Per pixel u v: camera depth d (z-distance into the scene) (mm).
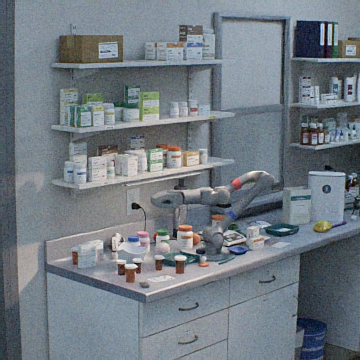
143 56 4013
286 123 4893
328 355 4913
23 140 3550
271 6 4708
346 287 4788
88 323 3567
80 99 3757
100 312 3503
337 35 4926
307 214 4536
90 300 3538
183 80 4243
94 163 3620
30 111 3557
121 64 3640
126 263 3663
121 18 3874
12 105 3467
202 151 4152
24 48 3487
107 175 3706
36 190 3637
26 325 3685
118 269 3636
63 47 3567
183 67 4231
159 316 3411
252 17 4534
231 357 3815
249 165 6119
